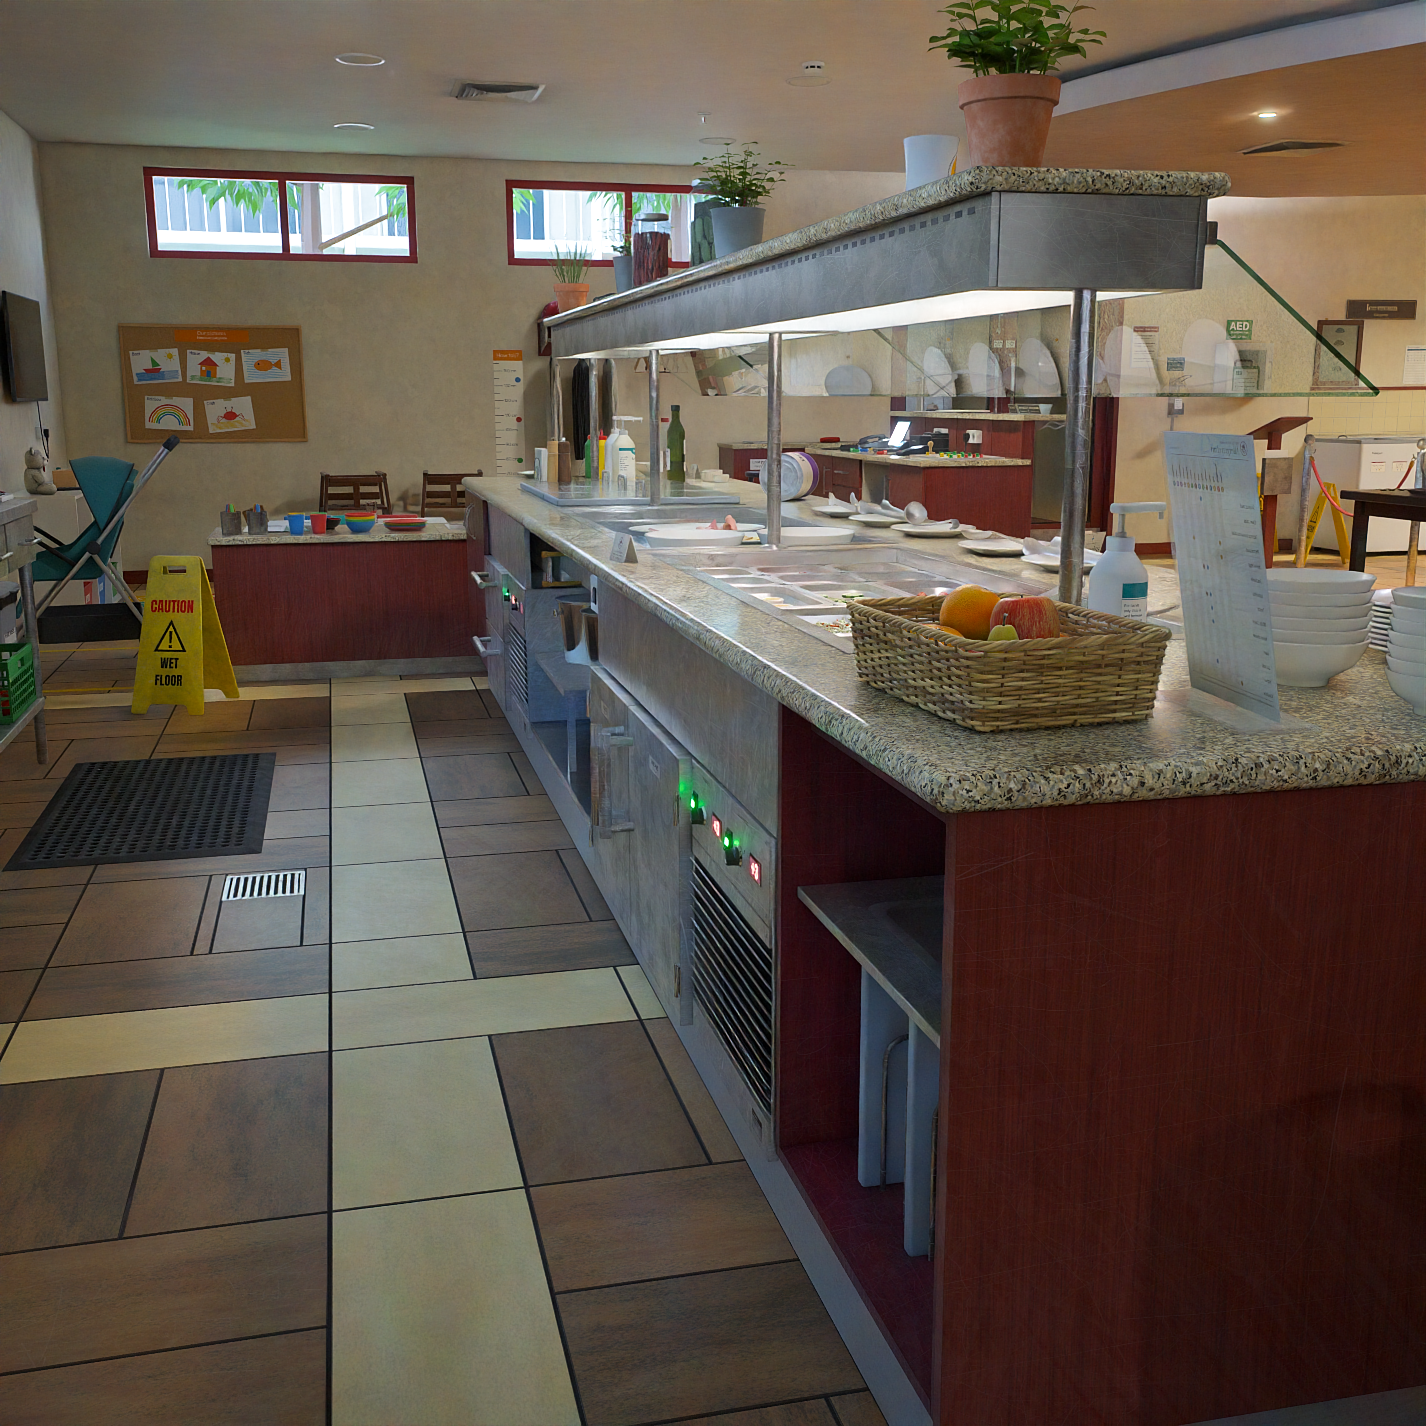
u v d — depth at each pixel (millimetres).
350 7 6285
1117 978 1519
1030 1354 1581
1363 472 11586
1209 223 1990
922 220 2138
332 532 6853
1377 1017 1602
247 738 5669
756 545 3533
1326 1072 1600
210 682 6391
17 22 6577
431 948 3517
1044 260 1947
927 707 1683
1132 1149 1562
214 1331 2090
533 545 5375
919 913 1938
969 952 1474
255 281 10102
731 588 2754
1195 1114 1572
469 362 10522
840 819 2058
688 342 4817
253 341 10159
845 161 10435
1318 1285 1652
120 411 10062
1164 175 1955
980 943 1475
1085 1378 1603
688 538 3530
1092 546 3214
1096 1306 1589
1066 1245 1566
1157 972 1528
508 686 5255
